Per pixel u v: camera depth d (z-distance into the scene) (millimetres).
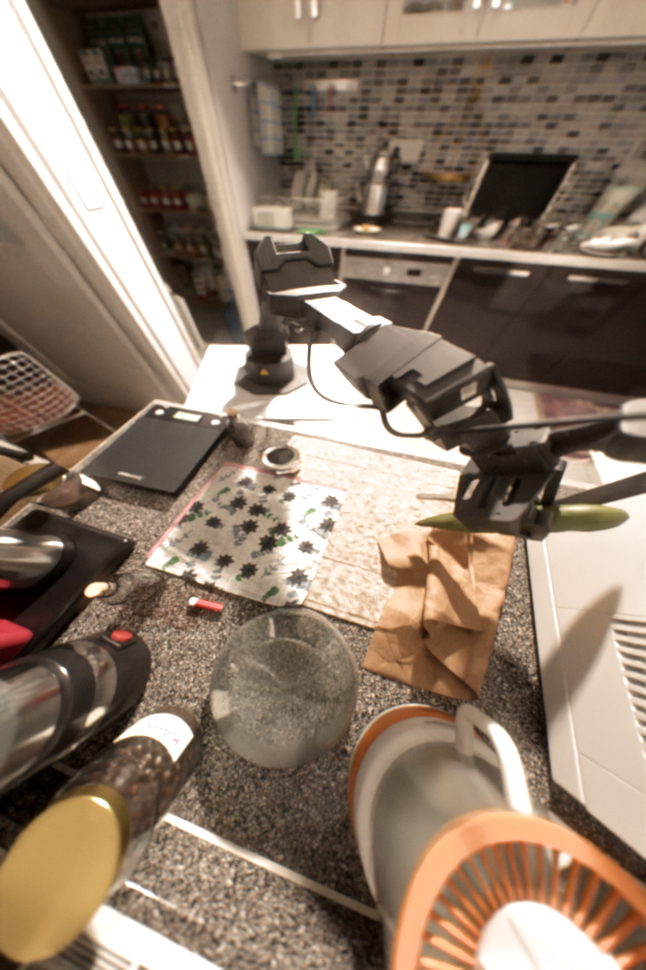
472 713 187
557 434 168
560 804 221
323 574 330
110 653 237
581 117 1147
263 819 215
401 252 1354
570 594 264
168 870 181
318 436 483
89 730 199
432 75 1148
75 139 718
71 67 1534
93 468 406
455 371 166
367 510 386
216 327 2524
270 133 1266
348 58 1154
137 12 1458
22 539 270
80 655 217
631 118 1119
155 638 291
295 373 706
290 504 389
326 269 318
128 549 337
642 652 195
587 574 256
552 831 130
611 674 208
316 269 315
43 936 126
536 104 1146
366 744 222
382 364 196
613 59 1020
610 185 1224
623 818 174
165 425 466
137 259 982
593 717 209
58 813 148
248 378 691
